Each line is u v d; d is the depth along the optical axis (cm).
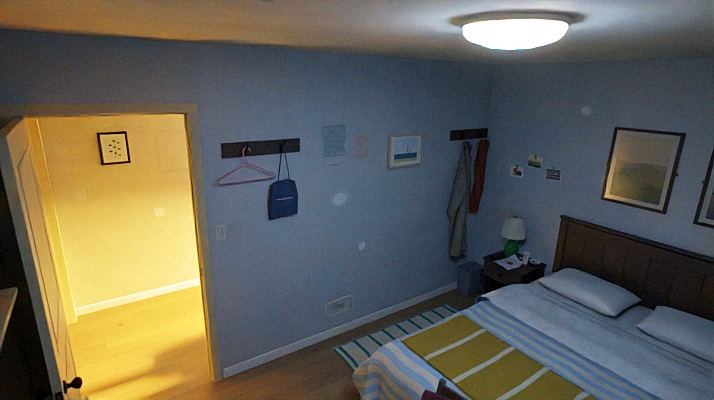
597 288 302.0
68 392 183.7
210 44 244.1
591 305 294.1
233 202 276.9
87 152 354.7
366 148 331.8
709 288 273.6
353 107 315.0
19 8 132.1
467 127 397.9
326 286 342.5
